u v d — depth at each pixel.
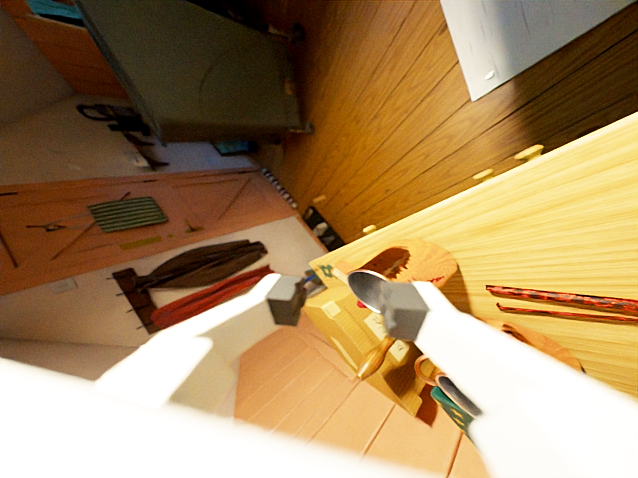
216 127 0.801
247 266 1.395
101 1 0.479
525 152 0.279
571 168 0.104
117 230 1.153
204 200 1.533
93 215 1.135
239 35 0.680
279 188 1.749
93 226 1.124
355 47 0.700
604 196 0.101
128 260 1.109
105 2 0.483
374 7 0.599
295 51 0.897
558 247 0.126
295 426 0.423
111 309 0.990
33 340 0.835
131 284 1.059
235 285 1.193
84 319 0.933
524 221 0.132
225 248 1.260
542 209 0.122
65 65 1.344
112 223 1.149
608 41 0.369
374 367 0.221
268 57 0.772
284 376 0.648
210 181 1.621
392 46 0.619
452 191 0.720
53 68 1.327
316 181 1.340
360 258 0.315
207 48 0.641
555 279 0.136
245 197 1.714
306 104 1.023
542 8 0.394
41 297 0.911
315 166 1.256
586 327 0.138
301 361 0.695
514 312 0.172
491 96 0.518
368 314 0.327
